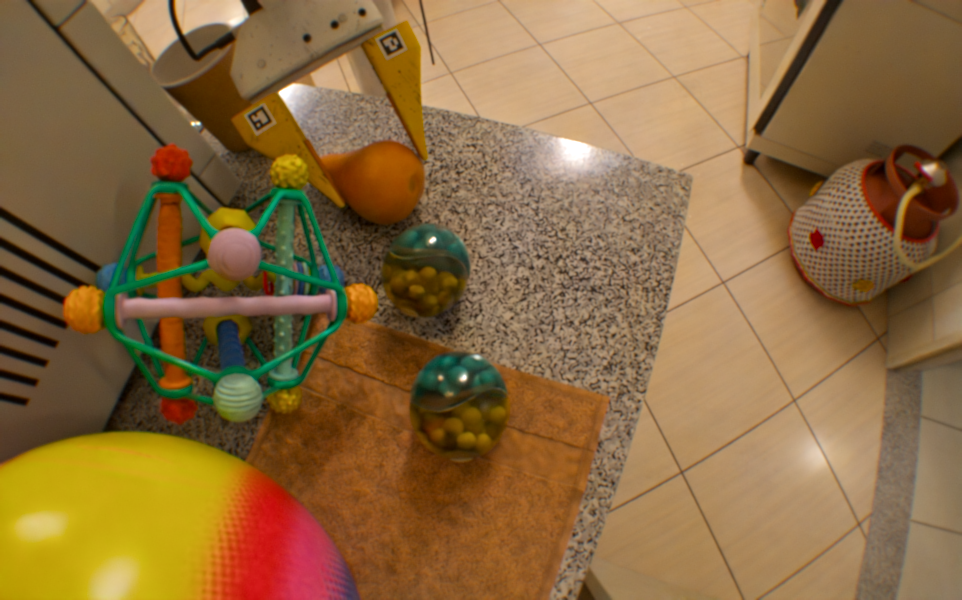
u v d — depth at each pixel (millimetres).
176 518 129
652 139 1490
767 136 1235
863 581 848
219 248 180
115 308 191
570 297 329
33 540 96
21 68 177
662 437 1092
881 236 899
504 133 400
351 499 279
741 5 1813
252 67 263
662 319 315
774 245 1280
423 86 1698
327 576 163
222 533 136
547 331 320
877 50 822
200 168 335
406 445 292
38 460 128
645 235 344
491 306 332
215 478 160
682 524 994
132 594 99
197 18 2221
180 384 250
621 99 1581
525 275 340
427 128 411
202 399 223
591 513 266
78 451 138
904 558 849
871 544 884
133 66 244
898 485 933
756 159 1422
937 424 979
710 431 1082
